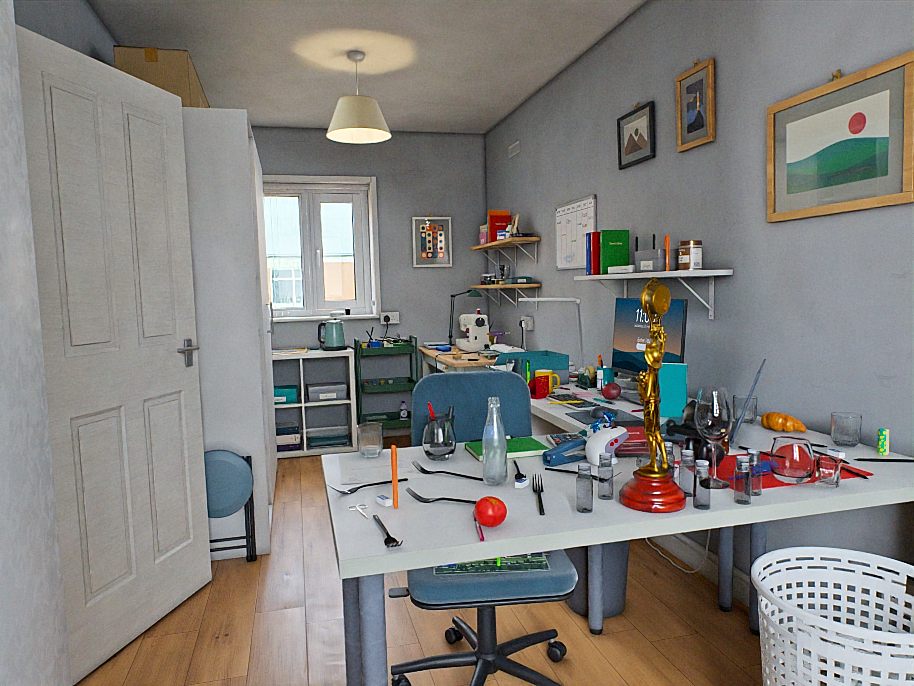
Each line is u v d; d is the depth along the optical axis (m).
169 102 2.431
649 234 2.875
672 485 1.342
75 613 1.981
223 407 2.844
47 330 1.887
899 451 1.725
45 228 1.882
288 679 1.988
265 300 3.700
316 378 5.003
